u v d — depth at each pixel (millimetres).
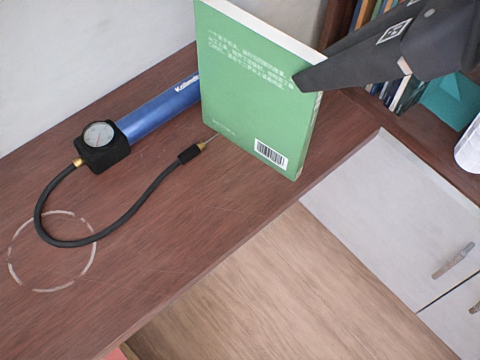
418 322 1191
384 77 303
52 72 510
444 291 966
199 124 571
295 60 386
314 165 549
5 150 543
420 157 812
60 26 477
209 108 536
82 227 507
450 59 255
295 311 1197
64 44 495
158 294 476
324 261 1259
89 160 506
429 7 272
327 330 1177
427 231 888
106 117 573
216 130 564
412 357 1152
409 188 853
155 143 558
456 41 250
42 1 444
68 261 489
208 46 448
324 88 366
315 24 833
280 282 1230
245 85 457
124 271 486
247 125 510
